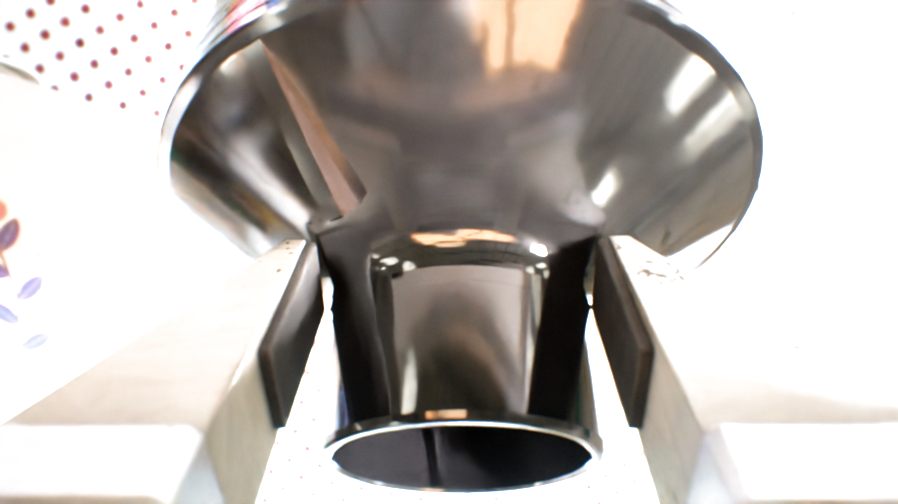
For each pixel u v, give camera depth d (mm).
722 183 124
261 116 107
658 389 86
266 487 391
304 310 108
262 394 92
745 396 74
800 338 354
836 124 386
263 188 116
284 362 96
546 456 132
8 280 247
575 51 97
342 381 107
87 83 356
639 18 97
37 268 248
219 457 76
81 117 265
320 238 117
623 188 112
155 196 258
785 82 381
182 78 110
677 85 105
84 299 252
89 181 252
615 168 109
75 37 353
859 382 76
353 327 110
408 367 100
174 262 271
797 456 62
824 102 384
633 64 100
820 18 377
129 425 73
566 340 107
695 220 129
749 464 61
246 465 85
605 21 96
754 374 78
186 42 357
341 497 394
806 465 61
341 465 121
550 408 99
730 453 63
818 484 59
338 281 119
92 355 256
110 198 253
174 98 112
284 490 392
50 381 257
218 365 83
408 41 96
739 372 79
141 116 360
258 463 90
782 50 378
